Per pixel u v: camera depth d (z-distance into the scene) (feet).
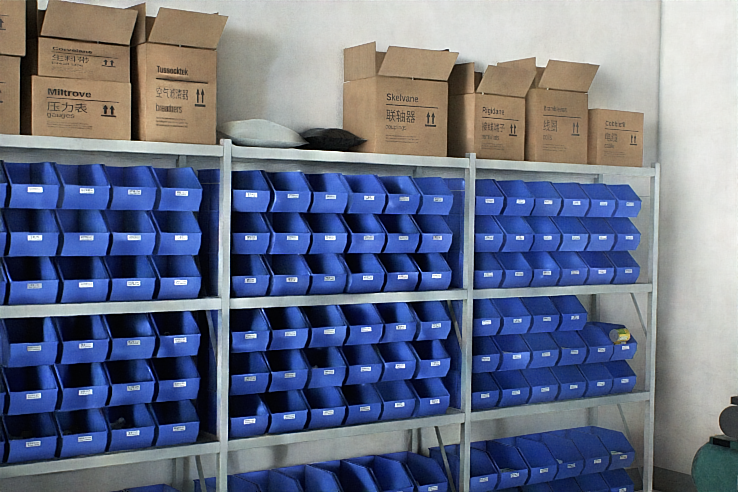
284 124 19.590
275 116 19.482
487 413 20.269
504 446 21.459
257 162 19.152
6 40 15.317
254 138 17.654
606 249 22.134
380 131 19.189
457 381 20.448
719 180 23.815
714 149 23.915
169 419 17.834
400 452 20.684
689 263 24.457
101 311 16.022
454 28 21.692
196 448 16.954
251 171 18.070
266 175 17.846
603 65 24.063
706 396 24.107
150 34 16.518
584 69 21.457
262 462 19.561
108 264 17.370
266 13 19.313
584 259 22.740
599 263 22.412
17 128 15.546
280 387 17.929
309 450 20.109
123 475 18.090
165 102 16.783
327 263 18.939
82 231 16.882
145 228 16.800
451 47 21.665
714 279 23.928
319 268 19.140
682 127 24.595
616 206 22.162
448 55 19.416
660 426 25.120
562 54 23.360
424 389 20.356
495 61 22.316
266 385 17.706
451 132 20.777
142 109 16.675
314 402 19.284
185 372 17.370
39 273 16.283
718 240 23.841
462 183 20.312
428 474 20.271
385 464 20.095
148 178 16.707
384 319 20.102
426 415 19.664
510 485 20.838
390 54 18.922
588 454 22.673
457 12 21.721
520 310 21.086
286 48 19.563
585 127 21.863
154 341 16.576
